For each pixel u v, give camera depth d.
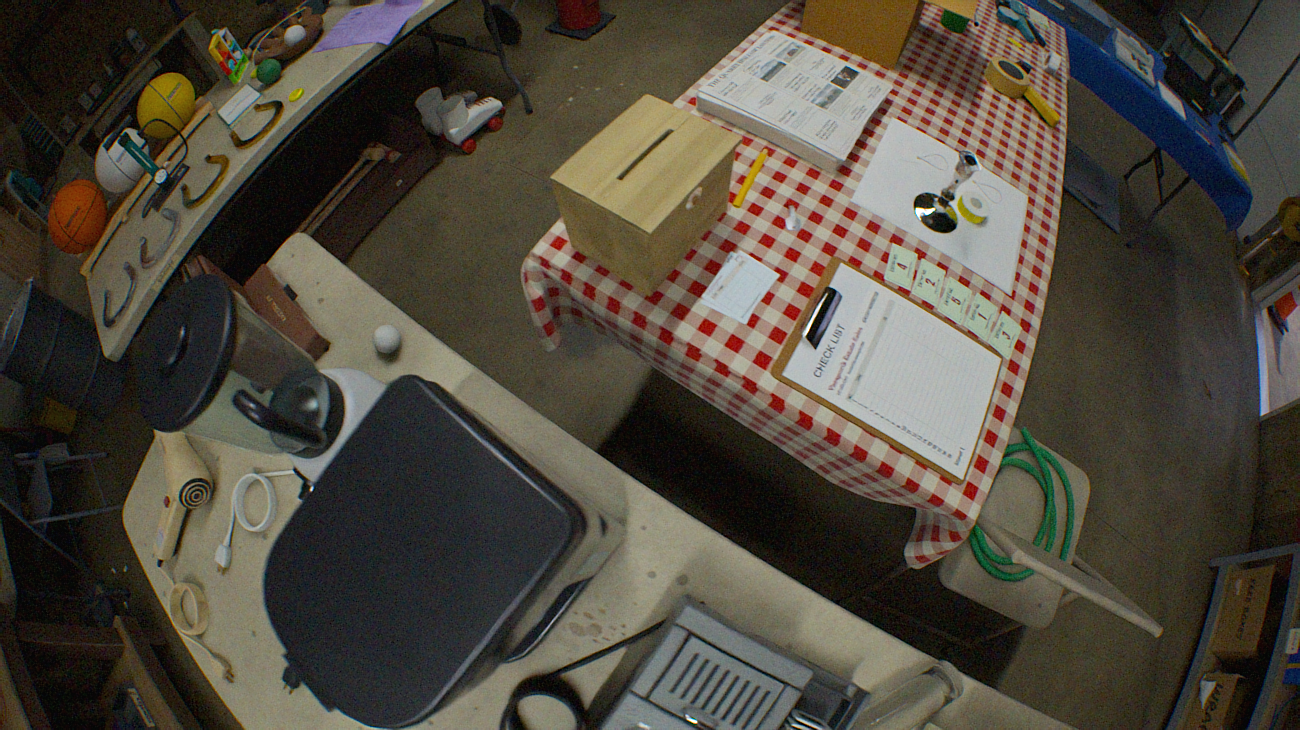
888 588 1.212
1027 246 0.726
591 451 0.632
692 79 1.909
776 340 0.673
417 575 0.284
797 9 0.977
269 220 1.544
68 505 1.279
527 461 0.338
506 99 1.907
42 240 2.016
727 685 0.427
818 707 0.470
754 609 0.555
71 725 0.526
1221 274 1.565
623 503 0.606
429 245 1.643
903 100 0.853
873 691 0.507
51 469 1.133
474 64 2.029
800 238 0.730
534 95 1.906
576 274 0.718
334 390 0.487
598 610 0.560
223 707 1.048
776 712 0.413
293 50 0.997
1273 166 1.227
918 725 0.484
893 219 0.741
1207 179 0.997
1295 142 0.940
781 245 0.726
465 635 0.270
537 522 0.296
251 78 1.050
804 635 0.540
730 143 0.596
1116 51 1.031
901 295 0.690
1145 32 2.675
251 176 0.955
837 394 0.639
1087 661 1.050
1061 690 1.030
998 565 0.826
